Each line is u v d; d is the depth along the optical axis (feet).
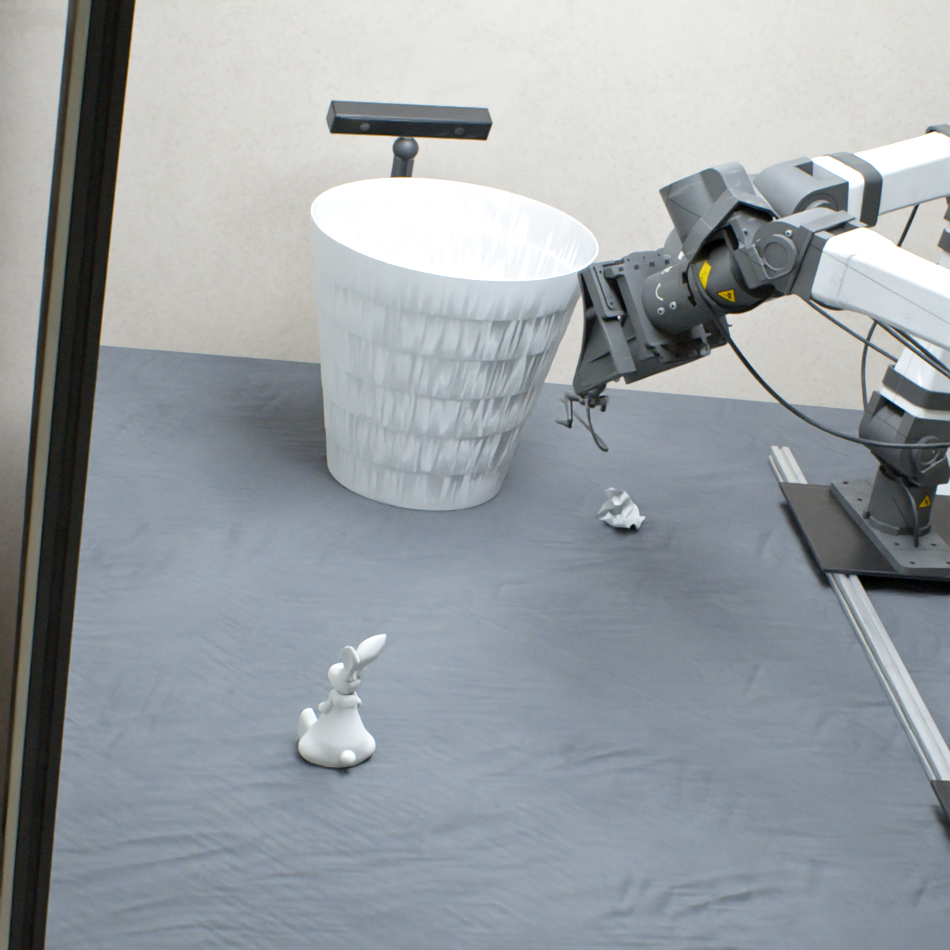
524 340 8.055
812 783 7.222
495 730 7.211
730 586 8.247
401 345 7.988
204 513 8.125
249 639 7.452
